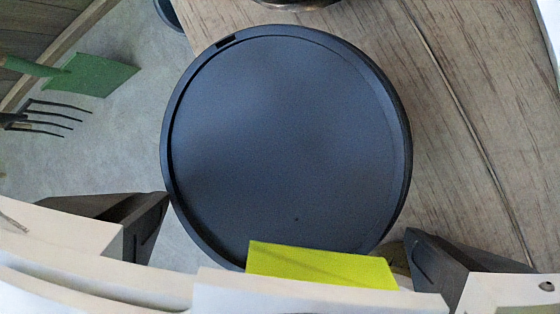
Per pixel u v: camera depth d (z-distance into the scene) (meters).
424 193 0.281
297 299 0.073
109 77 1.381
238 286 0.073
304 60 0.153
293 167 0.159
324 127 0.154
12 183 1.727
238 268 0.165
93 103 1.508
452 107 0.272
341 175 0.154
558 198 0.249
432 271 0.146
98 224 0.110
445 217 0.277
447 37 0.270
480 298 0.108
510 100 0.258
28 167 1.671
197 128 0.169
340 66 0.149
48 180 1.624
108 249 0.102
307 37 0.150
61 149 1.583
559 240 0.249
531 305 0.099
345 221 0.154
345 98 0.150
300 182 0.159
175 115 0.172
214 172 0.170
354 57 0.145
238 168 0.166
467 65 0.267
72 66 1.221
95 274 0.085
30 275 0.083
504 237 0.263
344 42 0.155
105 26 1.474
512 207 0.261
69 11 1.351
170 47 1.378
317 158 0.156
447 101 0.273
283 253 0.089
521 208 0.259
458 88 0.270
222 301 0.073
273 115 0.159
